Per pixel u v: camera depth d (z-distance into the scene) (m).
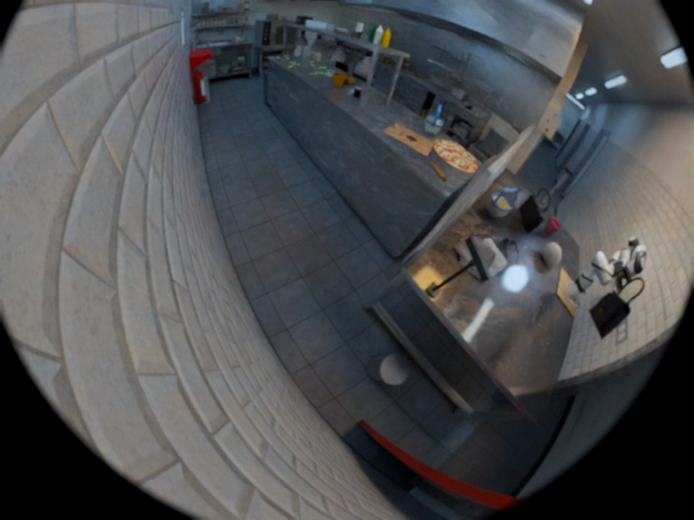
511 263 0.947
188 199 0.603
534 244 1.089
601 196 1.326
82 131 0.086
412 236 1.411
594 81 1.767
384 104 1.884
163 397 0.062
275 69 2.550
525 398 0.340
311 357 1.069
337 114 1.721
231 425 0.108
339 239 1.805
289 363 1.009
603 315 0.247
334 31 1.794
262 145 2.546
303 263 1.579
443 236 1.028
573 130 4.861
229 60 4.158
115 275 0.100
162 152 0.397
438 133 1.683
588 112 3.439
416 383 0.976
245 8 3.335
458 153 1.480
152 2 0.251
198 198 0.856
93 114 0.104
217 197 1.844
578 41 1.119
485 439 0.469
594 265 0.600
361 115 1.600
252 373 0.341
